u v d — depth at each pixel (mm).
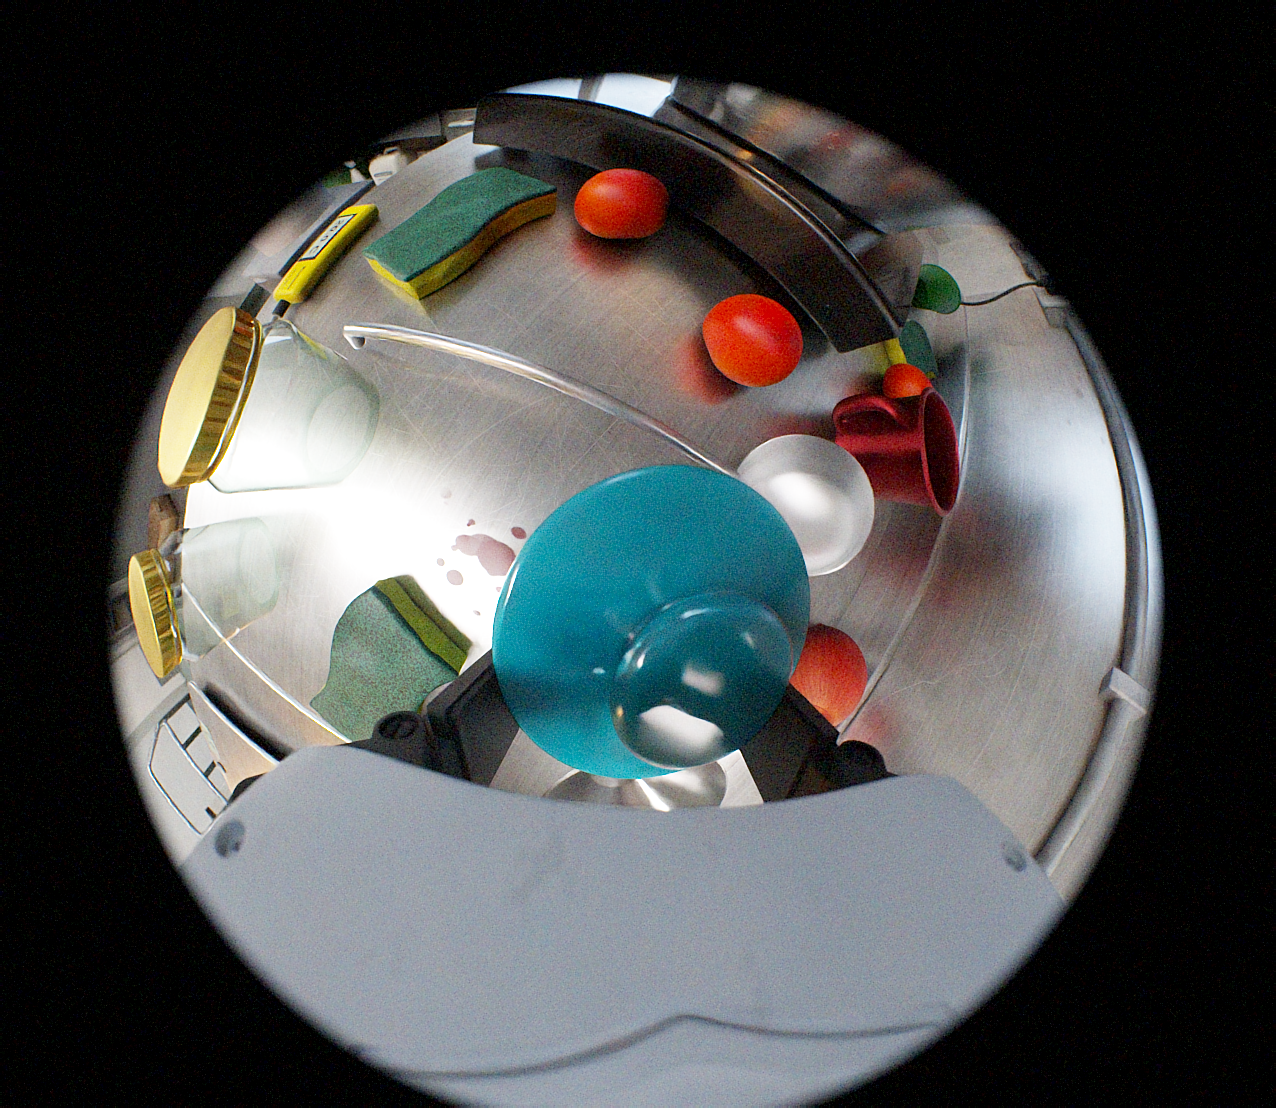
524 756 187
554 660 74
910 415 106
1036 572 78
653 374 133
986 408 117
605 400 116
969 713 106
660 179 54
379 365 88
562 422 132
